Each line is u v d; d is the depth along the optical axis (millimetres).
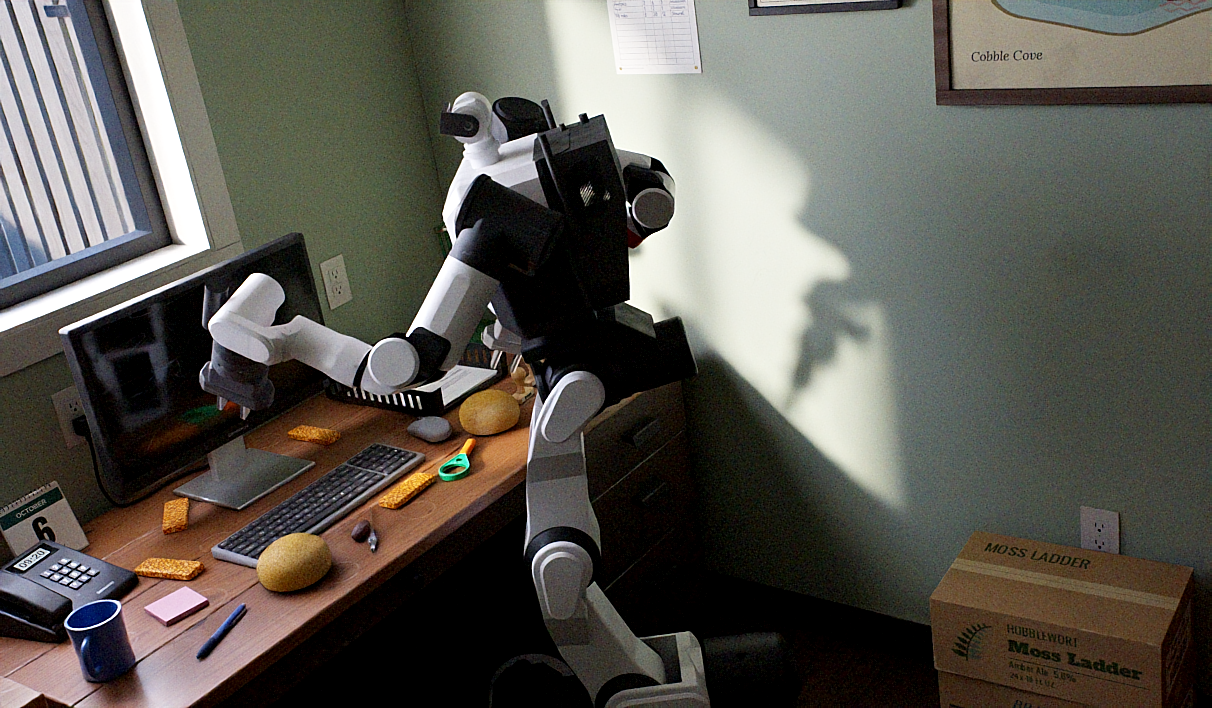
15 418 2583
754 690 2628
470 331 2099
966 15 2469
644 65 2927
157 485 2800
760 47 2752
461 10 3165
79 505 2711
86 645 2101
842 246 2820
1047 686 2571
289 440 2914
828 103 2712
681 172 2982
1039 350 2659
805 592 3249
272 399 2287
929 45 2549
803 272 2899
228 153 2900
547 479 2474
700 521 3357
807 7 2635
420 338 2066
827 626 3243
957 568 2715
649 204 2481
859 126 2693
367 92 3198
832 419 3005
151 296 2518
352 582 2322
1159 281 2477
